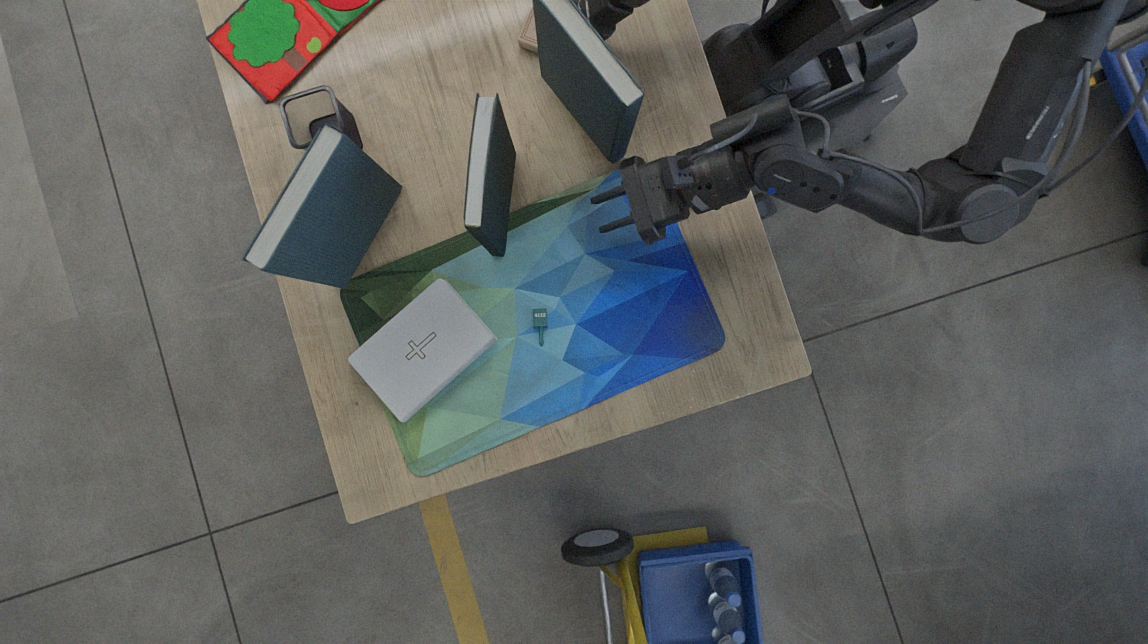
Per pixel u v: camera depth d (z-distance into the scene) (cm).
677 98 99.7
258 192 97.9
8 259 184.2
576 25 73.8
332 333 96.7
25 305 183.4
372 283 97.0
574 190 98.3
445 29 100.0
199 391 182.5
